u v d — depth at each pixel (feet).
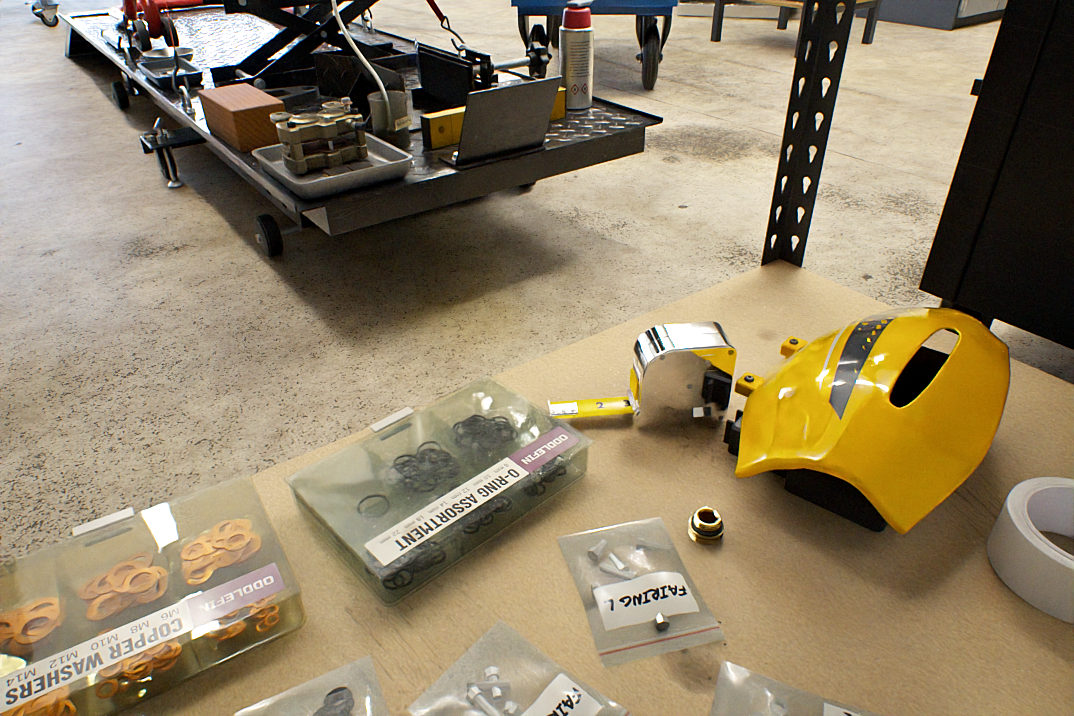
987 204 2.931
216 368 3.646
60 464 3.068
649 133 6.749
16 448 3.158
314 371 3.612
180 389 3.502
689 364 2.101
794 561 1.787
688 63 9.114
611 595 1.661
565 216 5.171
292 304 4.175
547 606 1.689
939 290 3.204
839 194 5.438
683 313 2.785
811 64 2.714
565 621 1.654
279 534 1.885
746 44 10.025
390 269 4.524
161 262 4.653
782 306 2.818
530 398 2.352
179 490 2.928
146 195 5.631
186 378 3.578
